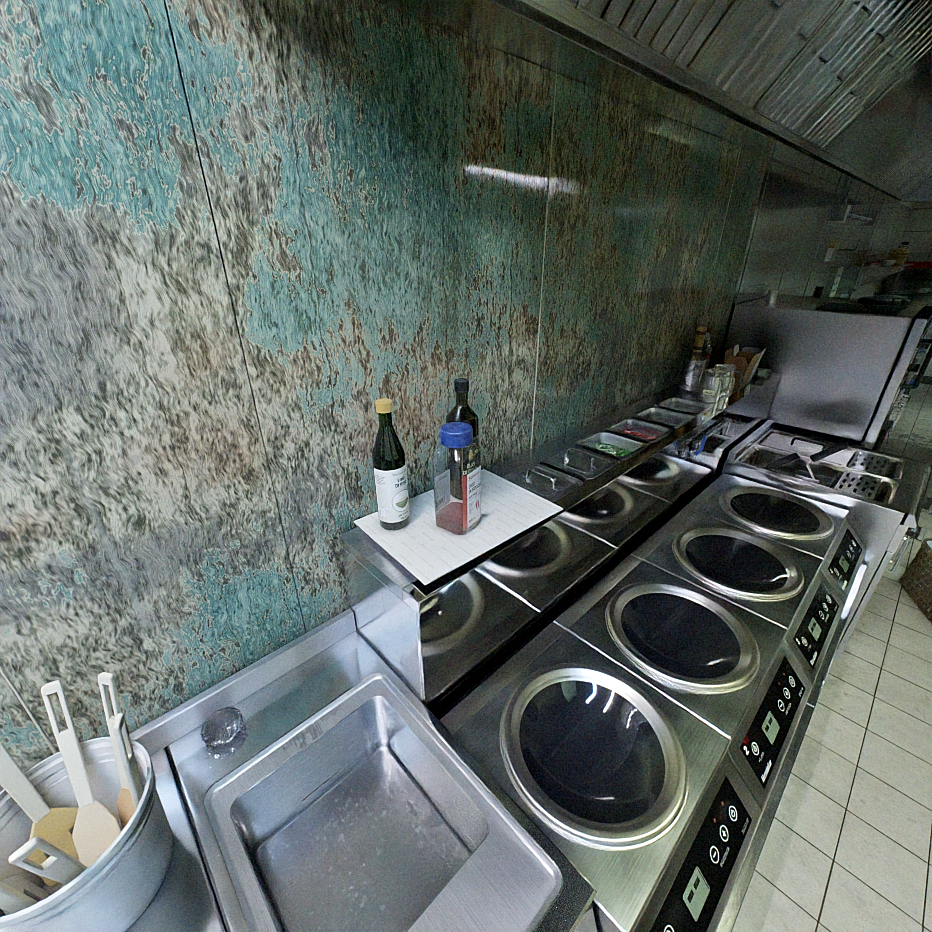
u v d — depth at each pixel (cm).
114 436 64.6
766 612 118.0
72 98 51.6
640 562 137.1
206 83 59.3
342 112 71.9
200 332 67.9
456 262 97.1
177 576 77.2
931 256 560.1
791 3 109.9
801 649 116.2
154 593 75.4
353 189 76.9
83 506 64.7
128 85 54.4
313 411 84.9
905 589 240.3
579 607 120.5
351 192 76.9
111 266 58.6
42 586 64.4
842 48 139.0
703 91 118.9
